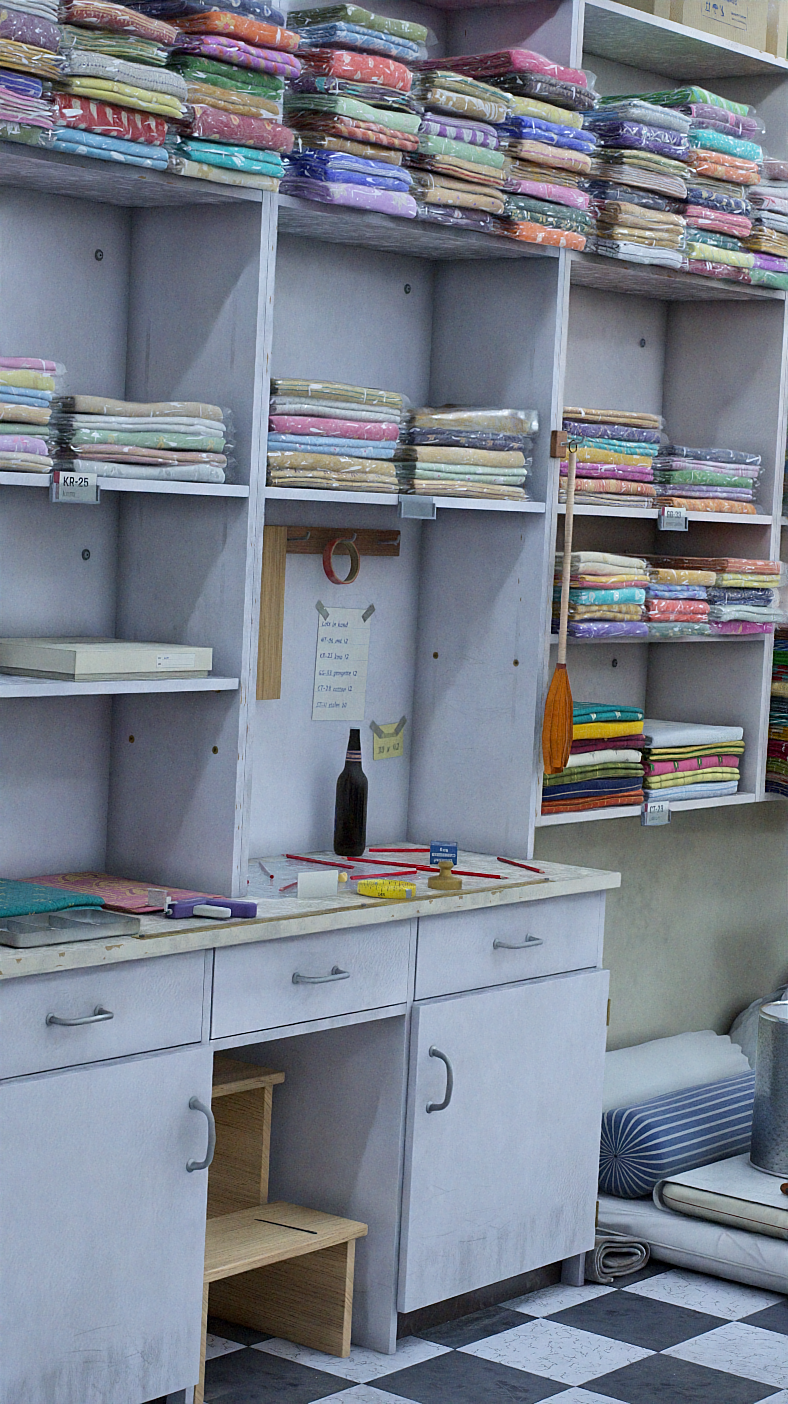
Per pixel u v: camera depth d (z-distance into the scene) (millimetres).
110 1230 3720
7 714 4125
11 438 3714
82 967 3654
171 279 4193
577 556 4772
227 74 3880
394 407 4396
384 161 4187
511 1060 4471
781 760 5436
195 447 4016
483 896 4347
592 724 4938
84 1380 3705
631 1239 4827
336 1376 4184
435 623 4905
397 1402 4076
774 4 5237
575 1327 4499
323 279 4634
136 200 4128
